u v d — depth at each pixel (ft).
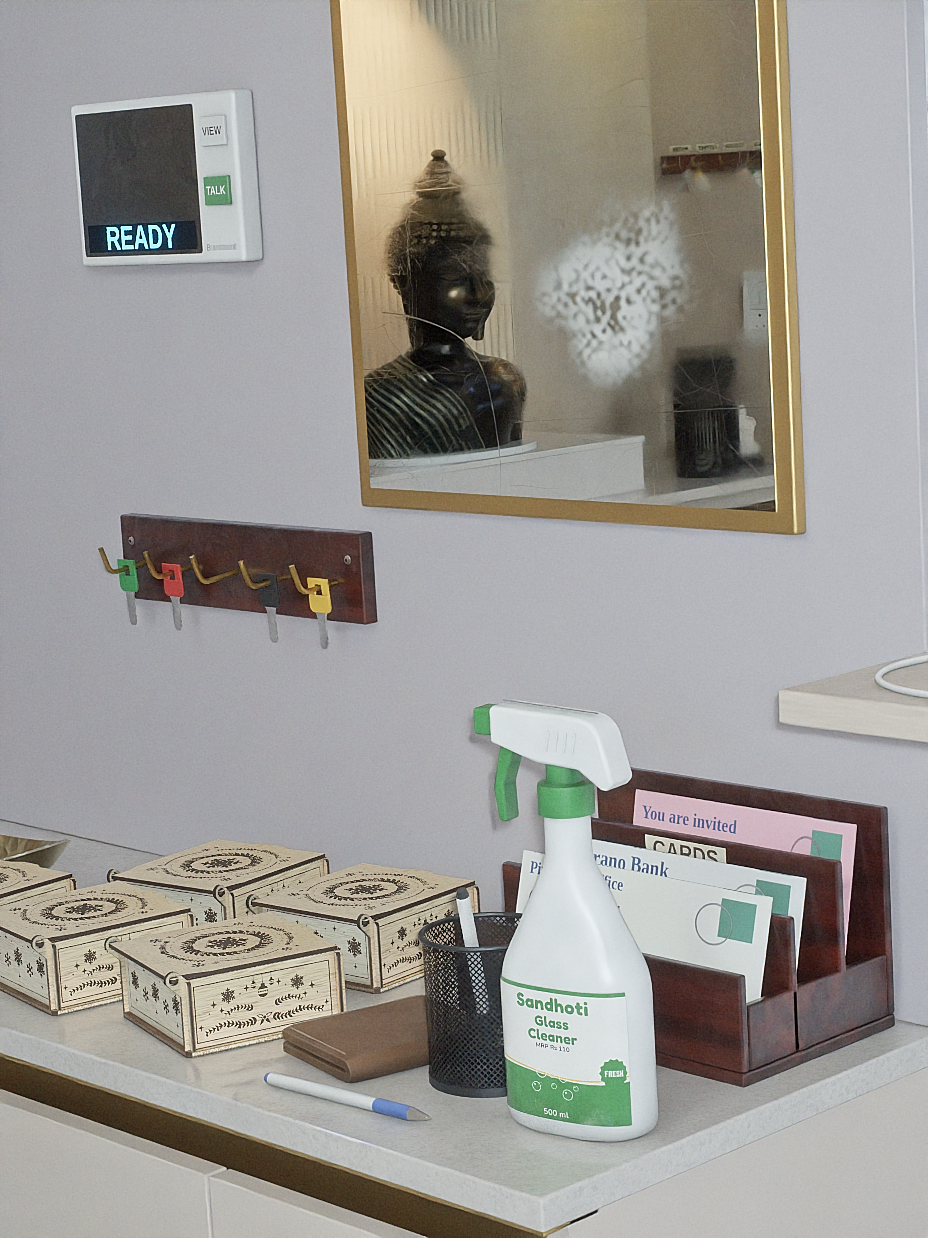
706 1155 5.195
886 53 5.429
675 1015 5.515
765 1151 5.339
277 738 7.155
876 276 5.528
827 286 5.622
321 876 6.777
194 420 7.208
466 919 5.382
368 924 6.158
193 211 6.966
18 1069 6.373
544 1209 4.894
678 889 5.670
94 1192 5.955
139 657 7.543
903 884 5.713
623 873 5.783
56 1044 5.958
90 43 7.289
